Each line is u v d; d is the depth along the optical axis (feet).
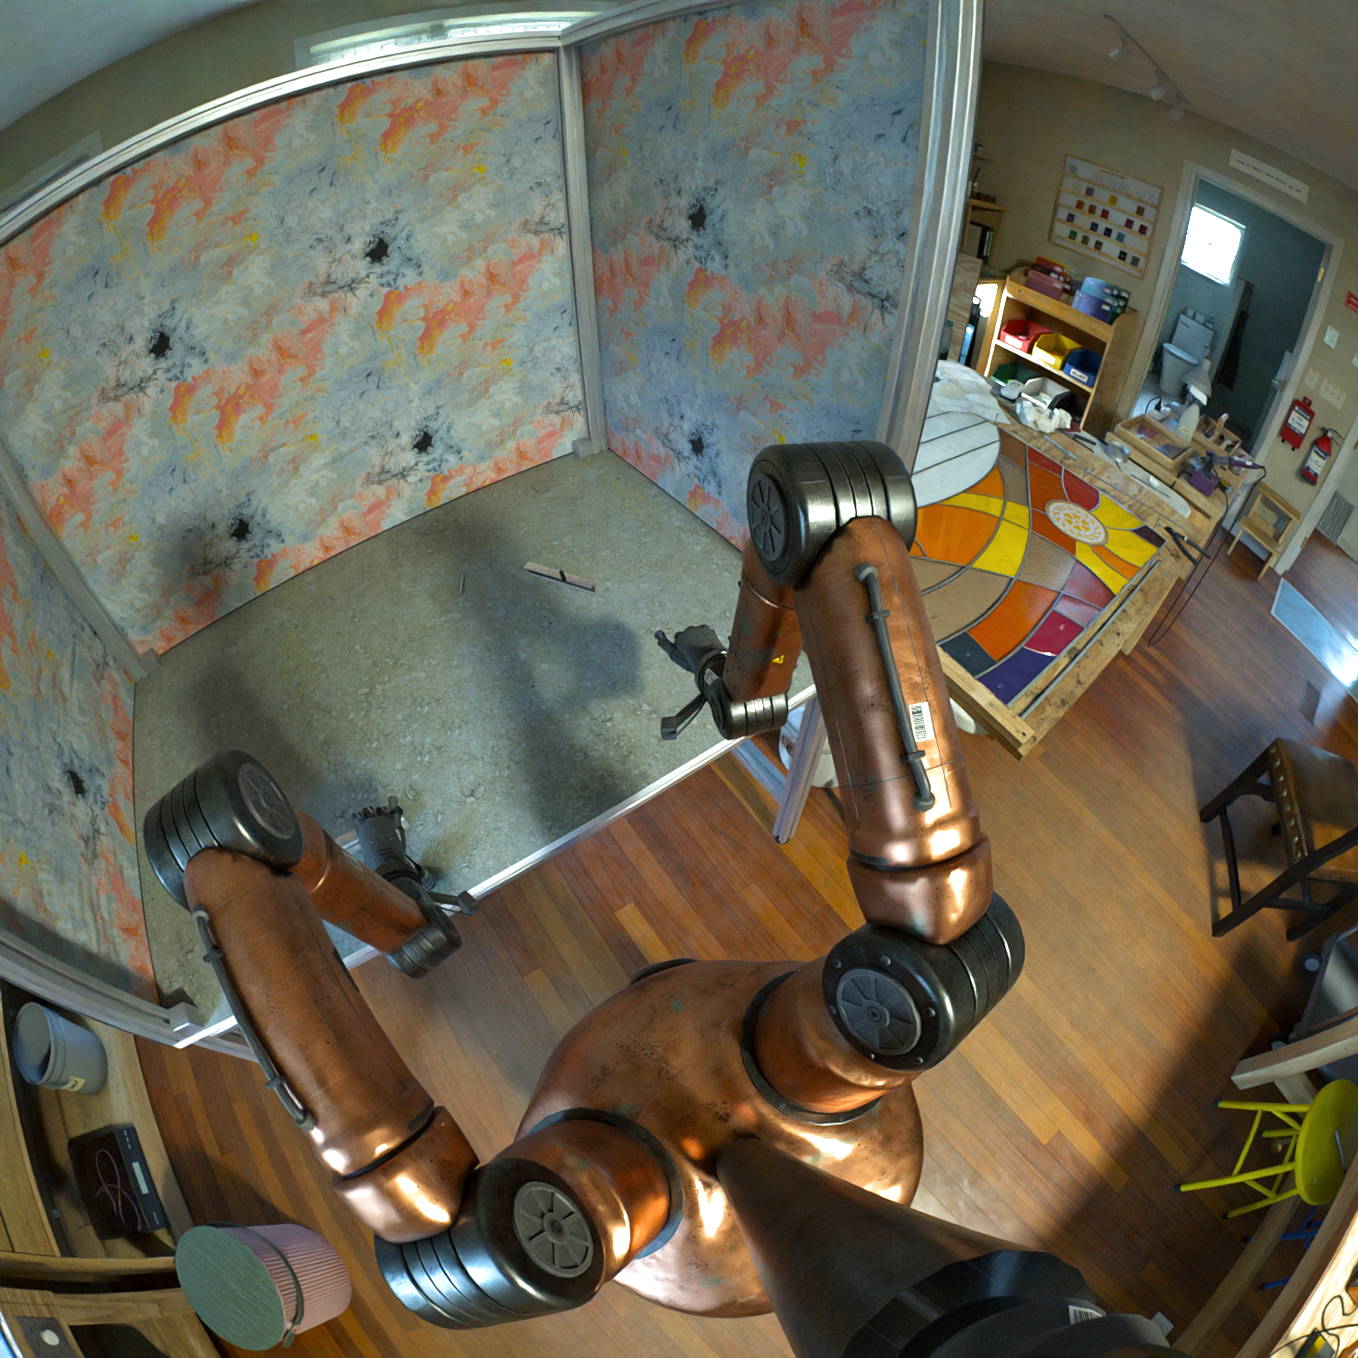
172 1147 2.897
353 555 3.984
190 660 3.366
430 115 2.264
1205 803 5.127
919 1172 1.260
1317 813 3.304
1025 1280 0.178
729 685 2.020
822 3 1.228
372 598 3.676
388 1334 2.241
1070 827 5.121
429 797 2.763
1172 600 7.281
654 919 4.765
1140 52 3.084
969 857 1.062
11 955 0.998
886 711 1.102
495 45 2.015
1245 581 7.727
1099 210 7.509
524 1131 1.382
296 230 2.333
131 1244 1.828
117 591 2.890
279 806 1.156
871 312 2.111
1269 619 7.113
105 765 2.439
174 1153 2.864
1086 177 7.229
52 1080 2.216
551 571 3.640
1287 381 6.203
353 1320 2.260
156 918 2.206
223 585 3.490
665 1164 1.245
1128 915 4.466
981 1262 0.192
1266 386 11.467
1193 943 4.156
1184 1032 3.614
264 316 2.574
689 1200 1.185
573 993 4.353
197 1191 2.687
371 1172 0.711
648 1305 2.693
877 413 2.391
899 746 1.090
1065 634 3.335
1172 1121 3.092
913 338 1.894
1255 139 3.696
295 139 1.909
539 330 3.812
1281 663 6.470
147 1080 3.258
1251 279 9.886
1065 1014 3.975
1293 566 8.218
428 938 1.784
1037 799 5.346
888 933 1.106
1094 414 9.738
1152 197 6.356
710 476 3.737
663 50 1.913
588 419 4.498
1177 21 1.778
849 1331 0.179
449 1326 0.630
